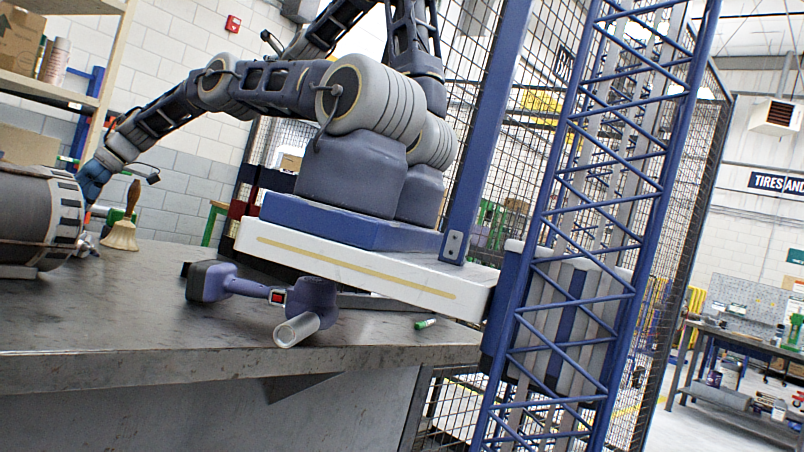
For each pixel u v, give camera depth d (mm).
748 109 12857
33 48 2240
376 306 1411
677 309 3673
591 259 594
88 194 1234
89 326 746
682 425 5364
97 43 5161
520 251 675
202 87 1048
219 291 1012
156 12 5492
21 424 843
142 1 5377
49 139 2569
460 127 9540
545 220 608
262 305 1136
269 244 754
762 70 12830
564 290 649
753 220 12463
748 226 12481
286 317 988
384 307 1435
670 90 12066
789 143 12296
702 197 3675
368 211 769
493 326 683
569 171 657
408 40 1080
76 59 5060
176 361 751
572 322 656
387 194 785
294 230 754
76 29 5013
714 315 5547
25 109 4849
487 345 684
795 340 5467
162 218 5954
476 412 4104
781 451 5379
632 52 599
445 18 1401
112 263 1155
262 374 866
